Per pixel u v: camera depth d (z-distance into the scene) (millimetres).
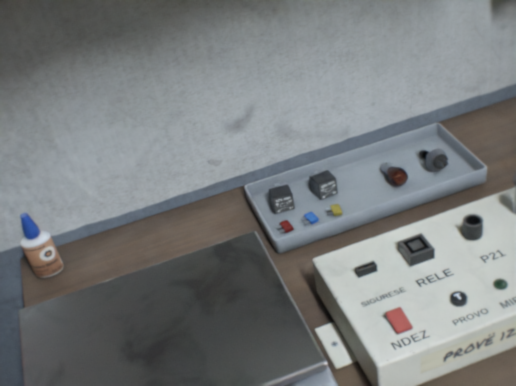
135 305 742
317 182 960
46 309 758
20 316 756
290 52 944
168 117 941
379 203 951
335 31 948
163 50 887
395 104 1047
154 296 749
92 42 853
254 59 934
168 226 988
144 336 707
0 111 864
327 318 813
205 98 943
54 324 739
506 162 981
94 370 682
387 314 722
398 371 698
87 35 846
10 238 969
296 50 946
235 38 908
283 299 717
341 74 989
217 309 720
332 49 962
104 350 700
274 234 936
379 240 820
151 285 762
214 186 1027
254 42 920
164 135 955
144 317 727
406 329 708
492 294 730
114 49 866
